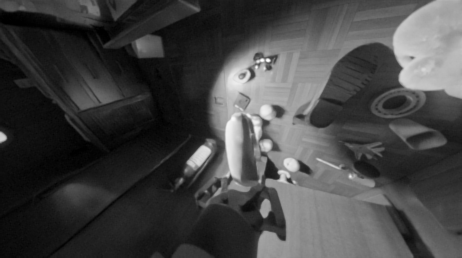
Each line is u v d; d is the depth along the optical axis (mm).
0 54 459
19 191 618
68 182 669
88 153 909
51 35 611
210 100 745
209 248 75
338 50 328
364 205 374
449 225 248
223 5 425
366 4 258
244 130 215
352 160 465
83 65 684
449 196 266
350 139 431
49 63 570
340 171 519
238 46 477
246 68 508
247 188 567
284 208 466
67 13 309
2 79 618
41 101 767
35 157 785
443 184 284
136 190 598
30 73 514
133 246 399
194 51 610
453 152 293
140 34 376
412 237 310
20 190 624
